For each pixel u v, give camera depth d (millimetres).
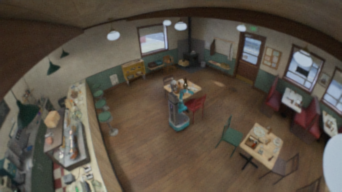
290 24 663
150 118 3523
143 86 4969
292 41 2441
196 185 1954
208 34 5300
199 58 6436
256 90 4346
